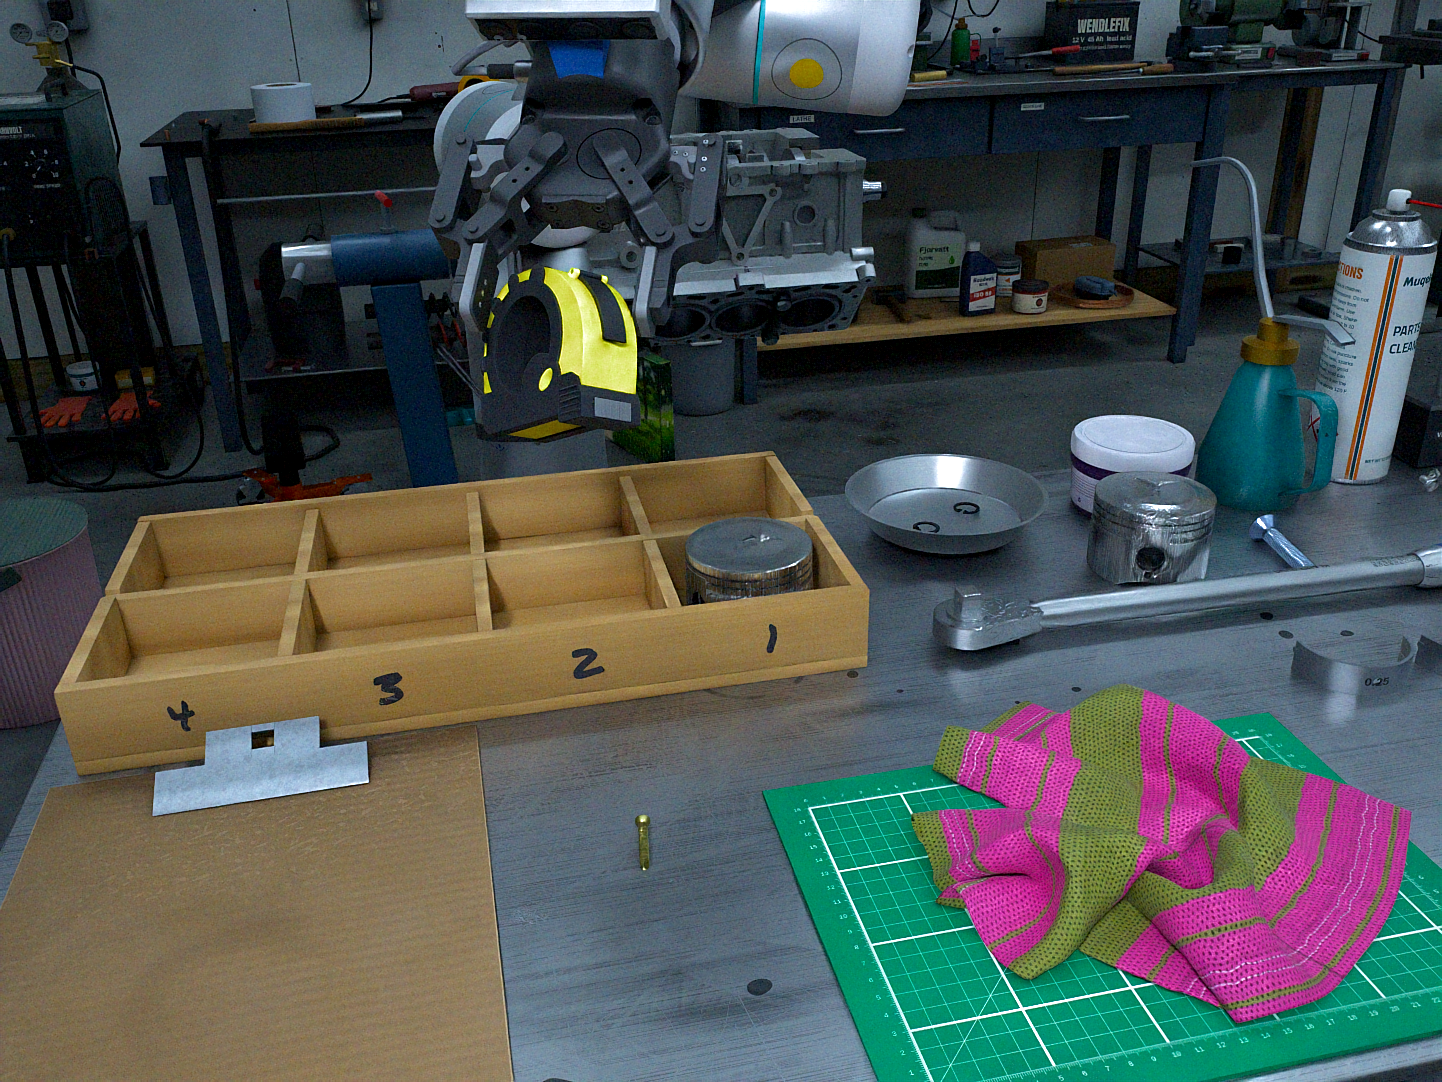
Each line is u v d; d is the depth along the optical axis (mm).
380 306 1821
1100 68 3687
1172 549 840
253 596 788
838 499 1006
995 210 4422
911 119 3532
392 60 3803
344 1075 500
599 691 741
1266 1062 496
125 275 3655
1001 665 773
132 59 3654
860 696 746
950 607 789
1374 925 558
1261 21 4032
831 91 765
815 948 561
